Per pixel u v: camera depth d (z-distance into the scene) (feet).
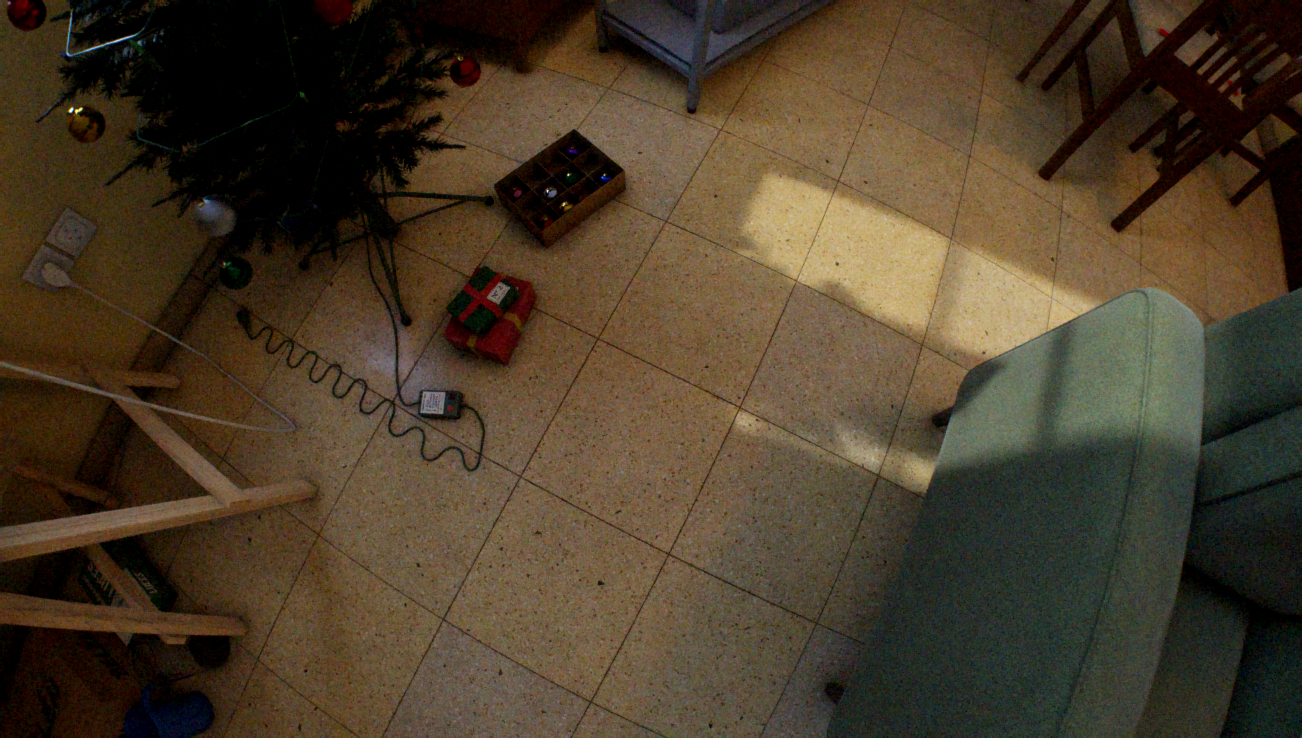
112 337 2.871
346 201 2.244
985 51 4.451
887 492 3.187
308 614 2.927
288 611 2.926
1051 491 1.639
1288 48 1.771
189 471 2.365
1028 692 1.266
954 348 3.472
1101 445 1.475
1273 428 1.091
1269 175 3.452
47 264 2.166
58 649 2.179
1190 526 1.392
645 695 2.841
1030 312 3.568
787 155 3.922
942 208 3.816
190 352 3.430
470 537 3.099
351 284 3.583
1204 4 1.994
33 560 2.596
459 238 3.685
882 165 3.921
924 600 2.130
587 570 3.054
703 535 3.117
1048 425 1.830
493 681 2.851
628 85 4.121
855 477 3.216
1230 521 1.232
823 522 3.137
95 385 2.849
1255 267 3.818
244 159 1.796
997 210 3.834
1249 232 3.958
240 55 1.647
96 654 2.418
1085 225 3.834
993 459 2.136
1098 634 1.181
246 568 2.992
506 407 3.333
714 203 3.776
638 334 3.479
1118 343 1.577
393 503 3.149
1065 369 1.854
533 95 4.088
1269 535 1.117
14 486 2.352
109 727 2.175
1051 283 3.649
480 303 3.129
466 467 3.208
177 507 2.056
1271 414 1.127
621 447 3.267
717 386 3.382
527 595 3.006
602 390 3.369
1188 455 1.288
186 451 2.473
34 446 2.459
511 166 3.868
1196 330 1.426
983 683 1.477
